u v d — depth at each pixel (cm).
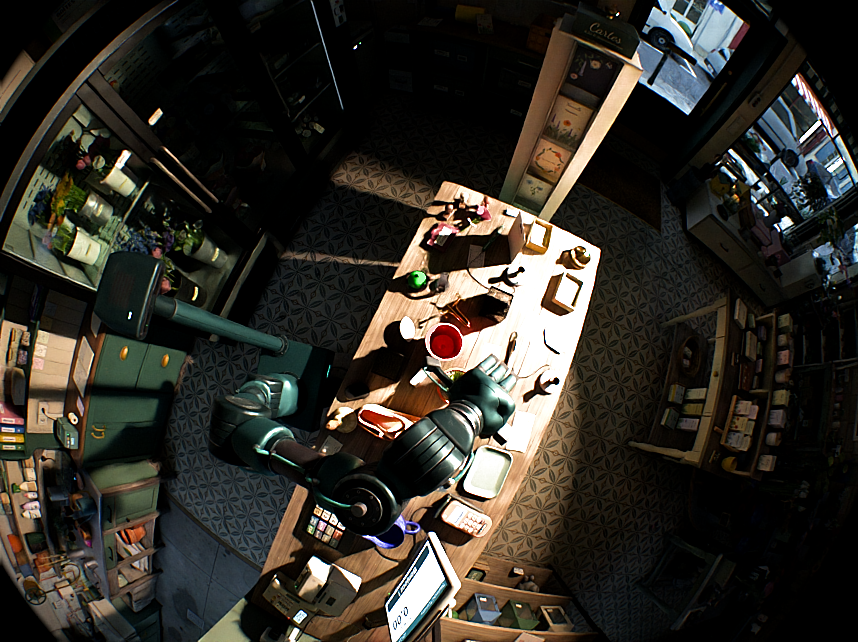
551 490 162.2
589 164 211.9
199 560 153.4
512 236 94.4
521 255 98.3
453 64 176.1
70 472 84.0
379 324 95.3
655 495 152.8
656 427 145.3
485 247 97.6
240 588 148.6
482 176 210.6
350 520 28.5
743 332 99.9
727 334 100.9
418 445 30.5
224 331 70.4
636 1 69.9
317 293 195.9
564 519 156.6
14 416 43.3
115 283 33.2
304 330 191.0
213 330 66.1
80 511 70.9
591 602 135.1
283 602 70.7
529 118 78.7
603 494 158.1
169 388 172.0
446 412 36.6
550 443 169.2
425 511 82.3
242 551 157.5
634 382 173.4
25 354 56.1
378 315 96.0
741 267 166.9
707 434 93.1
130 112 52.4
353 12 173.0
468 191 104.5
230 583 149.4
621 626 121.1
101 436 106.1
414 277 93.1
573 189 206.5
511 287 96.1
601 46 40.1
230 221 137.1
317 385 103.5
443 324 84.7
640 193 205.1
